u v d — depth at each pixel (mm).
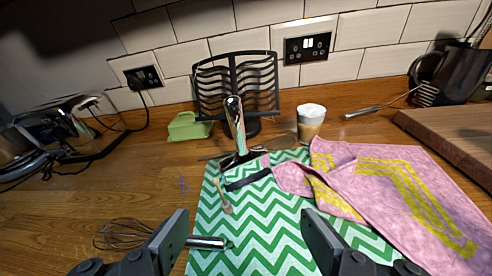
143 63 516
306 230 95
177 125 517
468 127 311
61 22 455
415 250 195
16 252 295
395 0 363
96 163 528
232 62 410
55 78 581
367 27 405
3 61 544
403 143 365
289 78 513
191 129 519
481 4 339
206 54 485
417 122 359
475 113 344
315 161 350
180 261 244
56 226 336
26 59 536
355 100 534
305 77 507
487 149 258
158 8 417
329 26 413
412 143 360
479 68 333
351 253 62
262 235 254
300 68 493
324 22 408
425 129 340
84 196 402
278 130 503
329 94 529
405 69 462
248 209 296
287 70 497
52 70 560
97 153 527
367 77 491
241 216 287
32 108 458
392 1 365
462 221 212
